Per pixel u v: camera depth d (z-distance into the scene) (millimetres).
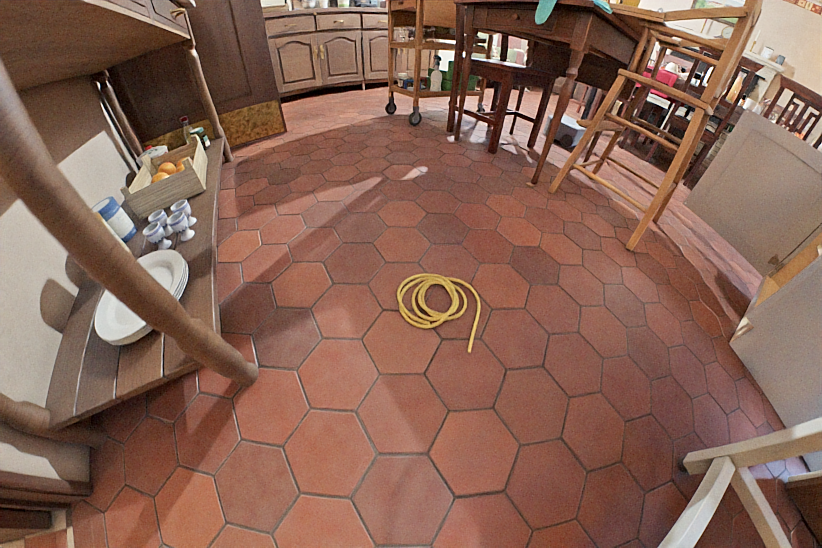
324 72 2129
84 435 278
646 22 411
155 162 746
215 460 358
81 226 143
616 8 455
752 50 1049
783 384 323
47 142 349
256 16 891
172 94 931
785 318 330
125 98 781
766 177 481
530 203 947
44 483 159
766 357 384
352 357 524
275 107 1316
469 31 898
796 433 127
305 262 704
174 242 538
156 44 551
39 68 186
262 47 1028
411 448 408
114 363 315
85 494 230
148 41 462
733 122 918
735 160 585
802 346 278
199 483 324
